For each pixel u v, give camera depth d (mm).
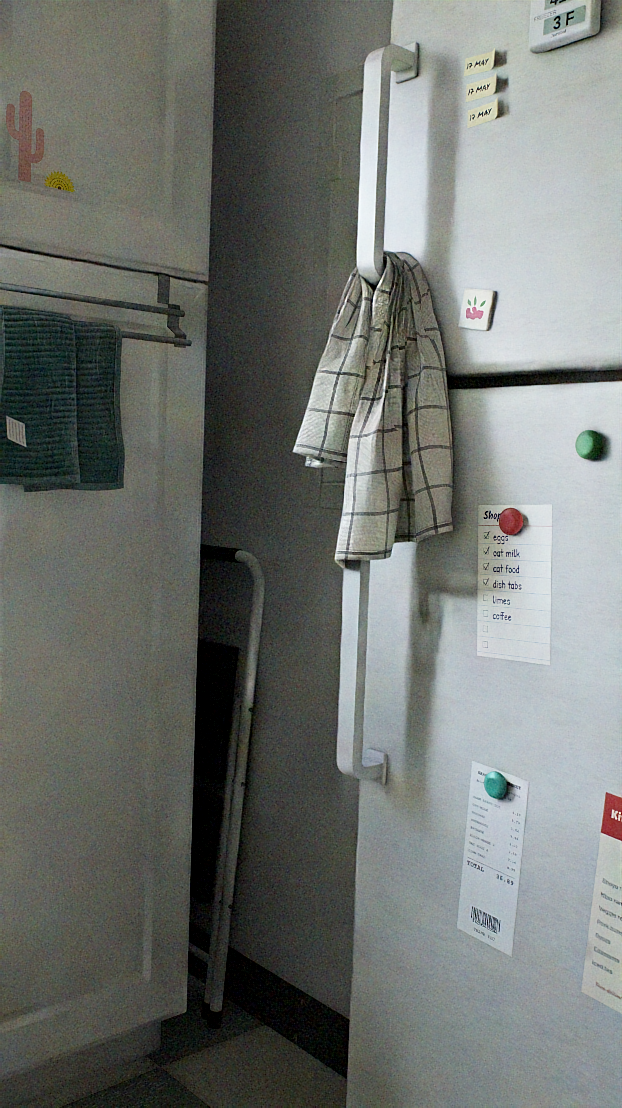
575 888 1093
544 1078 1128
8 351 1417
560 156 1089
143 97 1613
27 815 1582
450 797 1221
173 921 1776
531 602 1128
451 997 1226
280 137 1909
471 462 1187
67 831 1629
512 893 1155
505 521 1138
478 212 1172
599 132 1054
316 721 1867
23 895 1588
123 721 1679
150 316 1652
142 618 1687
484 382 1258
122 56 1584
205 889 1988
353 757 1262
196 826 2024
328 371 1227
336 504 1807
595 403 1063
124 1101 1728
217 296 2064
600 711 1066
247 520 2006
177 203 1668
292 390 1898
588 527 1073
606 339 1052
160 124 1639
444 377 1199
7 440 1427
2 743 1546
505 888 1162
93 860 1664
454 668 1213
